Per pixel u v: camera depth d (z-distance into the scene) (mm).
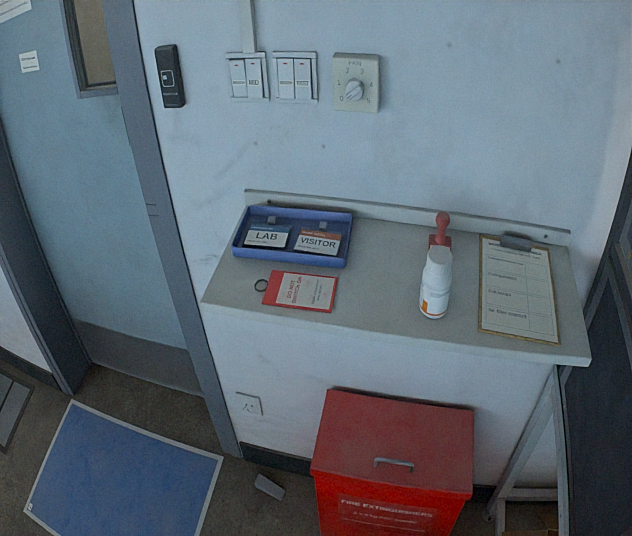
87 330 1870
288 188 944
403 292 781
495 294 756
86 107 1174
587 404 758
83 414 1830
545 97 694
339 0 700
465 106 750
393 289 787
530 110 717
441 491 1037
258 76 801
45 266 1665
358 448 1139
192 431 1791
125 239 1450
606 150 704
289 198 942
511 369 1085
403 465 1096
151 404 1882
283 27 750
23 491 1520
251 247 880
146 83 868
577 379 836
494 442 1281
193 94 866
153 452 1716
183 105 870
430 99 761
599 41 599
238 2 723
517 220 848
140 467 1666
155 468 1666
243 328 1241
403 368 1176
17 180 1425
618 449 578
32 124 1259
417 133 805
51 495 1530
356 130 832
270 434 1544
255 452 1630
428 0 663
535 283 766
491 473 1388
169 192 1023
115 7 777
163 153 967
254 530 1502
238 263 855
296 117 846
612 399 642
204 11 759
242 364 1340
